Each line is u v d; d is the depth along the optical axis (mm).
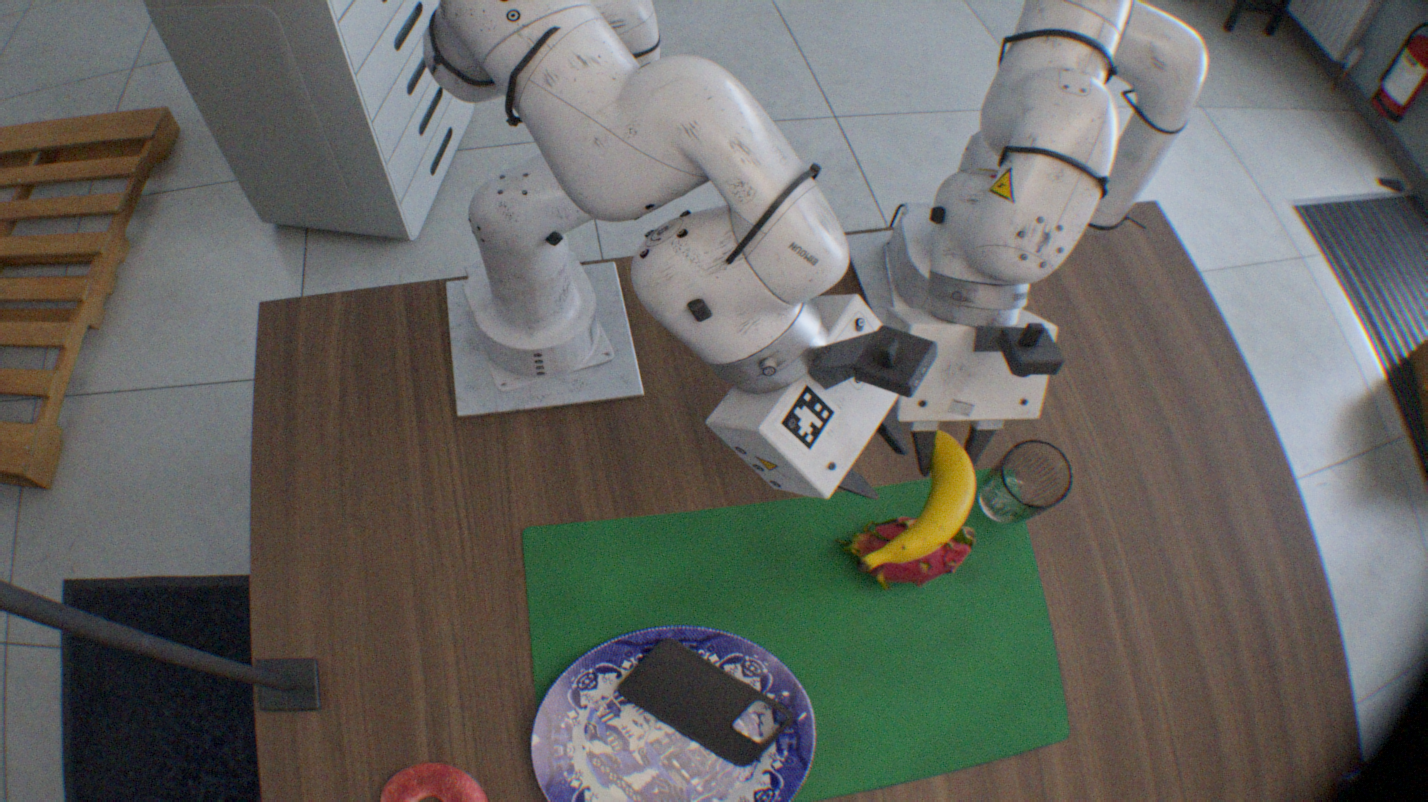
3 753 1328
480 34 491
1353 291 1652
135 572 1569
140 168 2113
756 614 770
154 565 1577
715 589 789
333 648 787
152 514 1644
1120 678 668
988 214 508
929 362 446
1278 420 1488
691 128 448
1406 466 1331
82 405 1813
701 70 456
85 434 1767
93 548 1604
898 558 557
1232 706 614
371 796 693
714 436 890
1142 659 675
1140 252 971
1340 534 1289
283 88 1548
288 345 1002
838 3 2426
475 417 927
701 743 685
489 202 729
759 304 474
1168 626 689
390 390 955
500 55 489
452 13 502
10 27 2855
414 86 1787
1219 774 570
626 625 777
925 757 659
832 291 980
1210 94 2126
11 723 1370
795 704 694
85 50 2655
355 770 710
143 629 1489
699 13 2425
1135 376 869
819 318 509
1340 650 608
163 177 2216
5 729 1361
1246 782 553
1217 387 842
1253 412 814
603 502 858
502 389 928
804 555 799
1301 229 1791
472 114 2234
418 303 1020
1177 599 704
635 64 493
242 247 2038
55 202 2056
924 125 2095
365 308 1023
